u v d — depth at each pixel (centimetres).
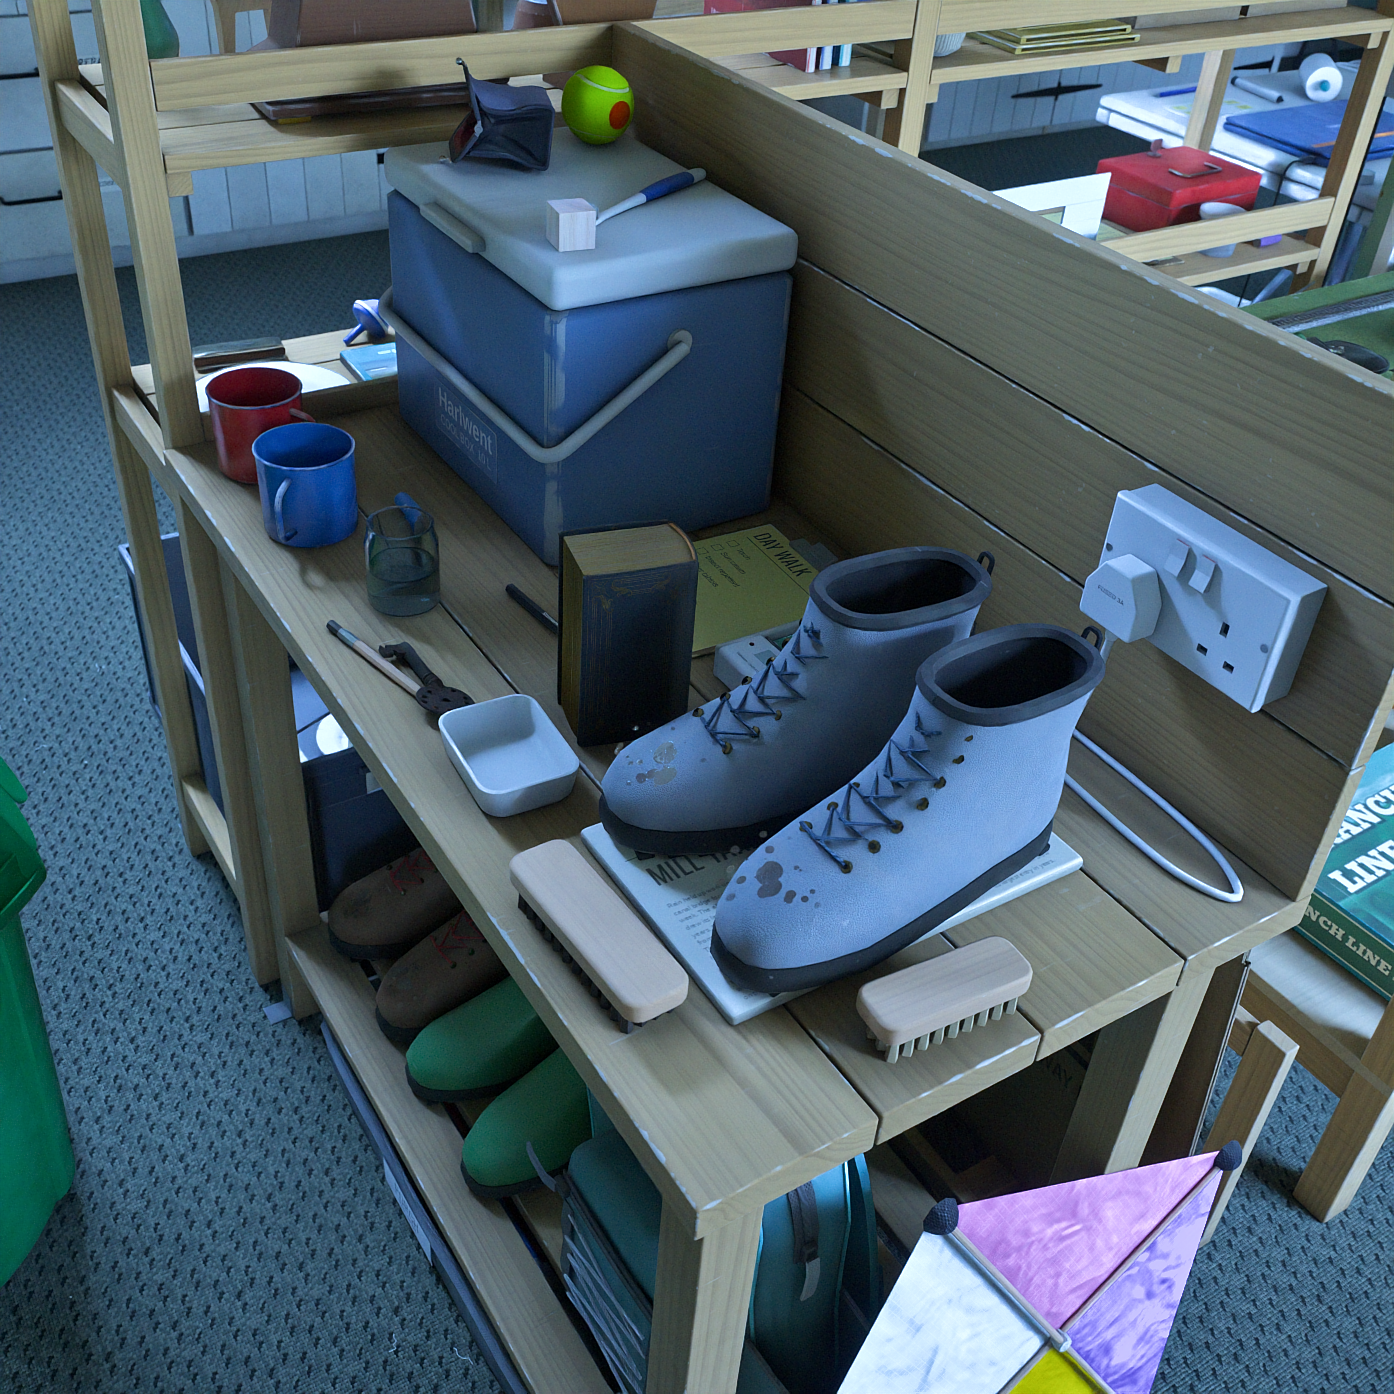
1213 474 96.9
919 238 114.5
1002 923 98.0
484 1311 145.5
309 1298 154.3
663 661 107.2
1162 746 107.6
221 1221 160.7
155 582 179.2
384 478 140.1
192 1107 172.1
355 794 185.9
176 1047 178.8
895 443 124.0
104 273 156.6
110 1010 182.7
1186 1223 132.1
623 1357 126.3
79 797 213.0
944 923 96.4
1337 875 169.3
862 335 123.8
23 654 239.1
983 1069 88.8
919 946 95.9
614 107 134.4
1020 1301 118.0
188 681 198.1
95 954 189.7
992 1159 170.8
